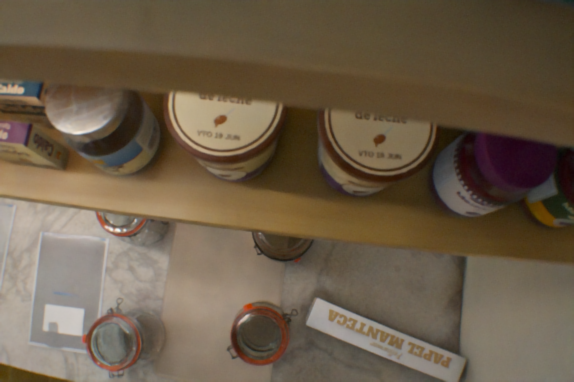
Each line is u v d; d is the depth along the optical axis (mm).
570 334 511
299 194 399
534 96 99
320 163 380
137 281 866
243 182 400
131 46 99
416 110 113
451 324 862
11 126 326
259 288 867
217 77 108
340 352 846
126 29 100
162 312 852
